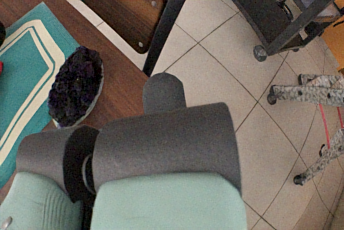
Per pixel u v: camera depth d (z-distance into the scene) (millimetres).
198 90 1122
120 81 268
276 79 1269
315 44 1607
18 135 216
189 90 1112
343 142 626
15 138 213
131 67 276
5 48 235
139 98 268
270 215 1028
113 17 355
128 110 261
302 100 944
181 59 1149
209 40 1224
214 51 1210
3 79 224
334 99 659
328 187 1198
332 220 1109
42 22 263
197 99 1108
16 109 223
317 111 1318
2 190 185
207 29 1245
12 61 235
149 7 278
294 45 1154
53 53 256
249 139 1115
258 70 1249
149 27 310
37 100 236
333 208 1160
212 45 1219
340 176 1270
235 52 1244
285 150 1152
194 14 1259
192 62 1159
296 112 1245
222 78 1173
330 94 687
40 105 235
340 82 770
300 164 1158
